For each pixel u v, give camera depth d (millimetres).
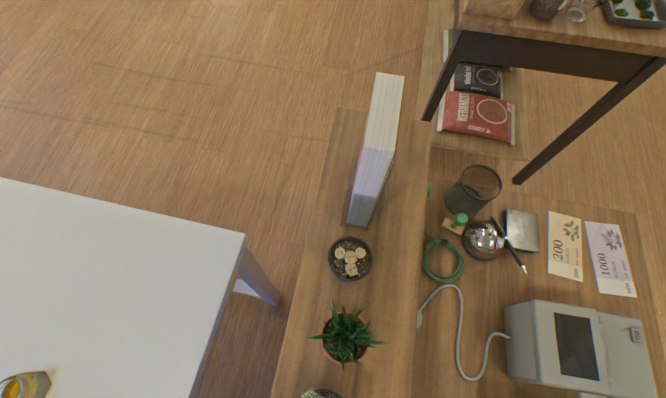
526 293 665
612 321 556
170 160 1864
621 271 683
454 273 670
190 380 631
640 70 1088
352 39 2262
